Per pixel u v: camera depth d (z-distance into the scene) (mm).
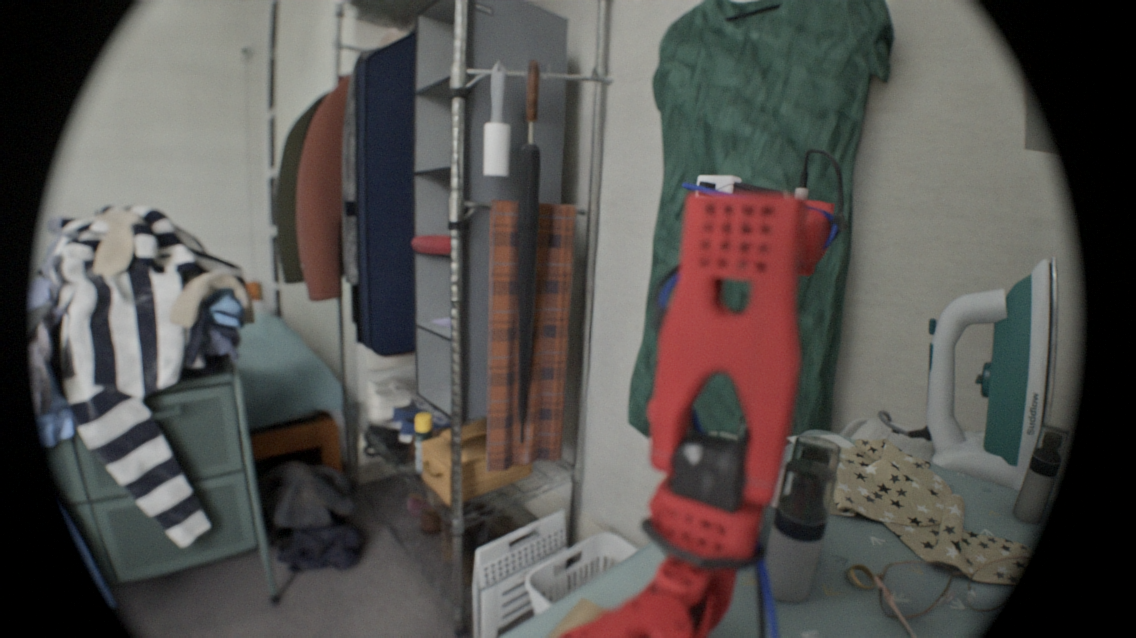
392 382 1792
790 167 794
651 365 1065
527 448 1168
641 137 1143
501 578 1145
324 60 1876
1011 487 449
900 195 739
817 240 205
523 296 1019
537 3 1379
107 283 916
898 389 772
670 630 180
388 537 1589
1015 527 353
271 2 2917
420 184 1163
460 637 1188
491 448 1125
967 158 653
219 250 3059
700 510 218
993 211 635
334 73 1521
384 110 1076
